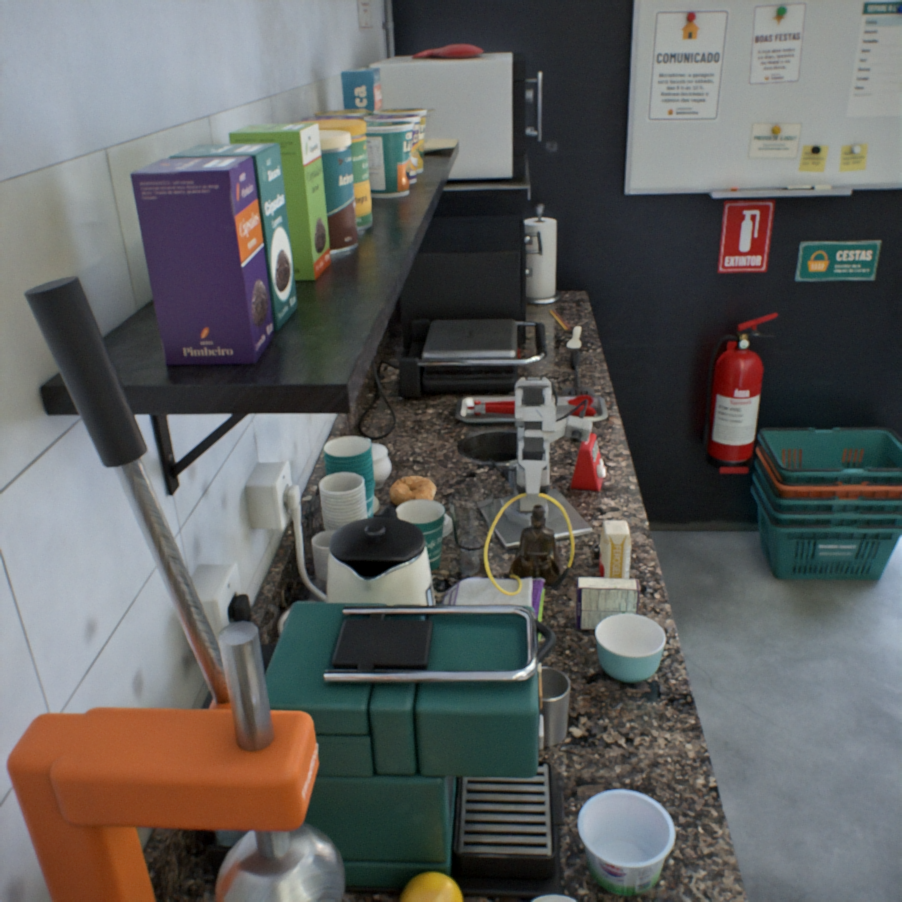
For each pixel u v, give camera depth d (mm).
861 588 2865
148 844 877
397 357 2338
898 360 2887
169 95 945
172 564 527
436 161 1706
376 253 1038
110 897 569
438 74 2015
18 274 657
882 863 1943
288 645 865
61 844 548
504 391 2053
